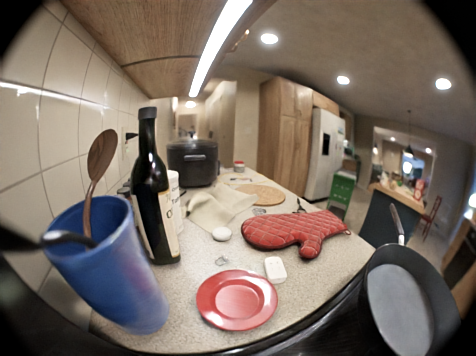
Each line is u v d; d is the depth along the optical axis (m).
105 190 0.269
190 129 10.010
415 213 0.439
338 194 1.764
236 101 2.331
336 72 1.421
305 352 0.086
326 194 2.683
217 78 2.092
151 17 0.084
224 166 3.265
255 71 2.205
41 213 0.052
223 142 3.206
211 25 0.150
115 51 0.137
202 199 0.453
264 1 0.075
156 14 0.081
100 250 0.064
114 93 0.248
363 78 1.148
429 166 2.006
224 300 0.182
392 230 0.674
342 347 0.066
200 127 6.450
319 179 2.461
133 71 0.280
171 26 0.130
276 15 0.594
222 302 0.179
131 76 0.310
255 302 0.179
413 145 2.586
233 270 0.233
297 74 2.044
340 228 0.325
